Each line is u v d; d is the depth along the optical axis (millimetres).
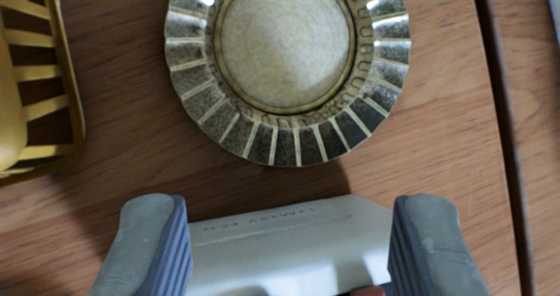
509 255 314
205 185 255
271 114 256
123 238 111
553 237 323
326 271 199
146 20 238
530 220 315
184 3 228
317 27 258
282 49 255
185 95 231
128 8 235
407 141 283
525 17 296
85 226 241
